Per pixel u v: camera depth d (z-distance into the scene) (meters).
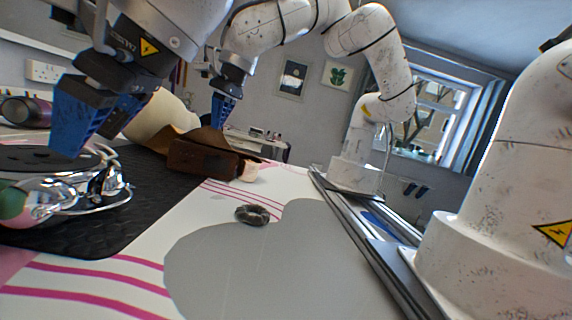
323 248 0.313
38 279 0.162
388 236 0.422
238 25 0.354
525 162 0.184
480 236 0.199
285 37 0.384
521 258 0.173
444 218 0.238
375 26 0.386
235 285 0.205
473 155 2.674
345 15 0.460
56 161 0.222
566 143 0.168
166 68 0.211
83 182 0.220
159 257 0.214
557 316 0.162
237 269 0.226
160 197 0.327
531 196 0.179
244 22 0.352
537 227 0.177
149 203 0.302
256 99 2.503
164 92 0.542
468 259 0.192
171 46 0.191
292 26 0.382
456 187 2.978
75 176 0.213
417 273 0.238
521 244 0.182
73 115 0.167
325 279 0.248
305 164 2.724
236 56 0.404
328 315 0.199
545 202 0.174
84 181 0.221
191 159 0.462
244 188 0.475
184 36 0.194
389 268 0.244
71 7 0.173
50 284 0.161
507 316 0.173
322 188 0.608
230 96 0.464
